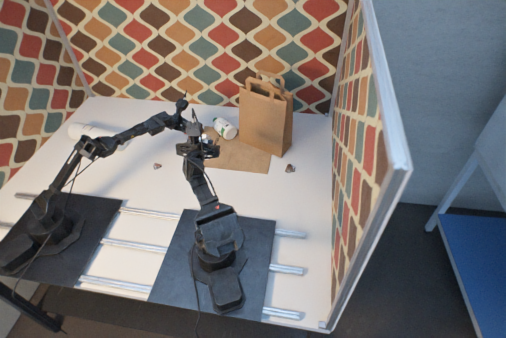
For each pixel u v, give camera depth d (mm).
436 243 2160
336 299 833
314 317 1004
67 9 1567
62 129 1714
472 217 2015
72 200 1330
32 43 1499
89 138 1147
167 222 1273
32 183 1439
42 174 1478
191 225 1229
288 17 1409
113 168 1495
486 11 1410
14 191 1408
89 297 1711
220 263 1043
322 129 1659
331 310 891
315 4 1351
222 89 1745
